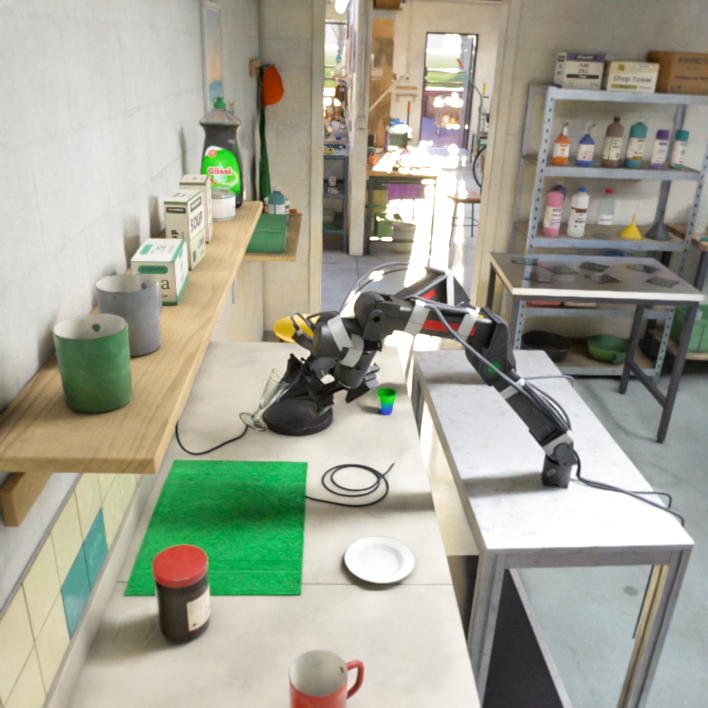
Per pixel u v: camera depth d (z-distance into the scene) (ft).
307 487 5.002
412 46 41.291
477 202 22.228
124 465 2.404
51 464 2.392
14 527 2.799
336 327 4.127
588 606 8.124
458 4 40.451
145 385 2.900
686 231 13.137
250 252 9.023
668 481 10.585
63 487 3.334
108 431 2.553
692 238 12.679
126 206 4.301
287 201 10.434
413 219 25.749
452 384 6.360
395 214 23.899
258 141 12.523
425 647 3.705
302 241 13.631
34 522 2.997
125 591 3.976
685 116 12.915
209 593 3.989
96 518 3.756
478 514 4.600
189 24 6.098
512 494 4.821
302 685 3.316
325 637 3.742
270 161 12.990
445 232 24.286
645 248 12.574
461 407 5.960
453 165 38.190
